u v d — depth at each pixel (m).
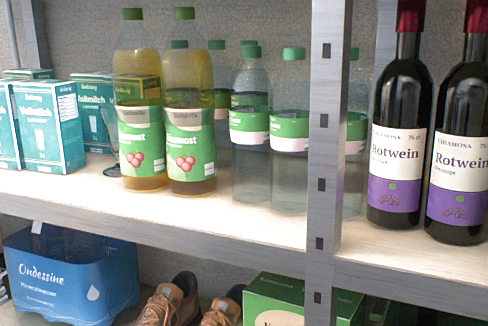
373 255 0.580
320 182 0.557
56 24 1.187
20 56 1.269
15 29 1.249
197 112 0.726
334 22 0.499
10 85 0.872
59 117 0.856
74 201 0.762
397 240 0.617
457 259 0.568
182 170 0.752
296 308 0.785
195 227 0.663
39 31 1.172
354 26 0.888
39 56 1.181
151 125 0.764
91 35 1.151
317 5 0.502
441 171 0.583
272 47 0.967
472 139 0.553
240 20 0.980
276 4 0.939
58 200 0.767
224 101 0.865
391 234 0.634
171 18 1.046
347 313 0.761
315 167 0.555
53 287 1.021
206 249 0.660
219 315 0.939
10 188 0.824
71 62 1.201
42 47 1.185
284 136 0.656
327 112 0.530
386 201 0.630
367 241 0.615
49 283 1.023
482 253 0.581
